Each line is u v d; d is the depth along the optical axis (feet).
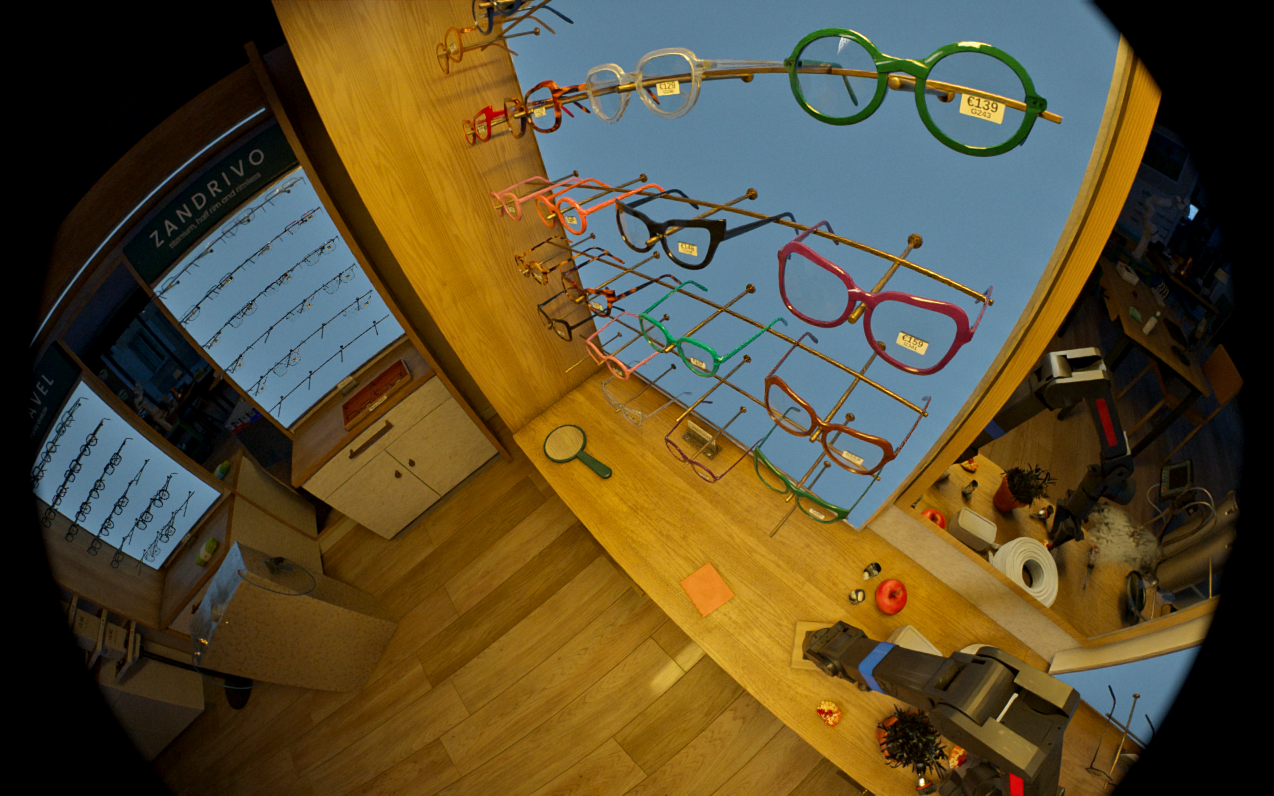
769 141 0.962
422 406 4.448
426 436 4.713
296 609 2.811
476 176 1.830
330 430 3.864
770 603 1.929
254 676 2.116
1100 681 0.613
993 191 0.545
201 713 2.609
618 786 2.739
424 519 5.577
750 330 1.686
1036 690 0.425
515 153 1.899
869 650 1.139
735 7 0.662
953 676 0.693
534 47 1.298
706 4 0.703
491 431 6.008
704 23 0.764
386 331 4.481
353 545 5.394
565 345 3.092
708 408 2.524
